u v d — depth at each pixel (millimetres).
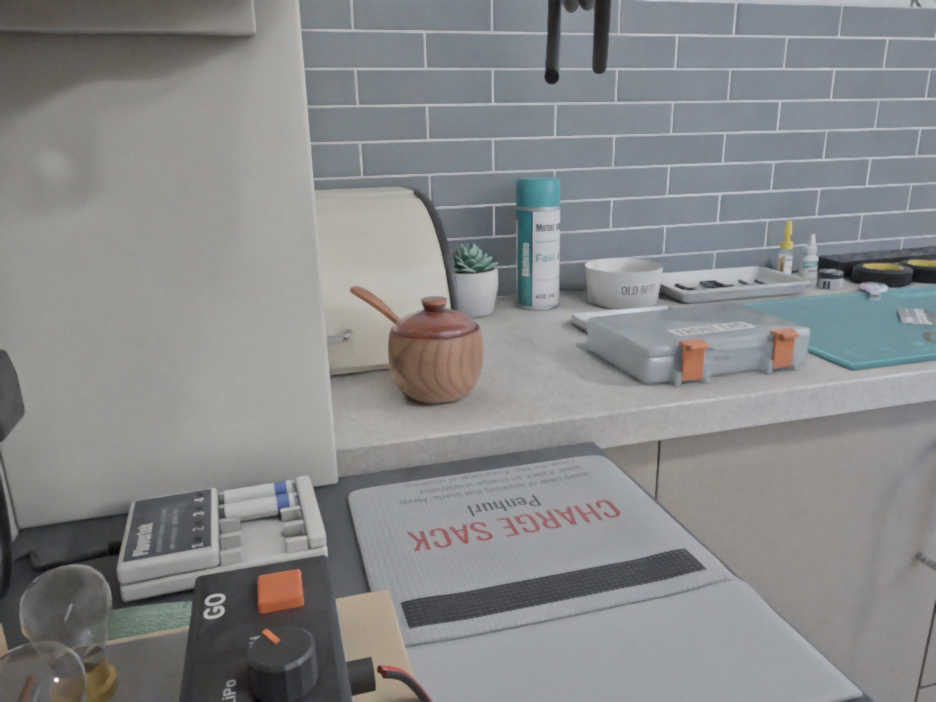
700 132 1170
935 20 1228
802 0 1154
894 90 1245
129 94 477
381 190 956
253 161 510
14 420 380
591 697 369
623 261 1146
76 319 508
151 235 505
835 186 1269
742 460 777
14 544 523
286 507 517
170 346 531
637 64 1108
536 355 861
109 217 495
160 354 530
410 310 812
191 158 498
